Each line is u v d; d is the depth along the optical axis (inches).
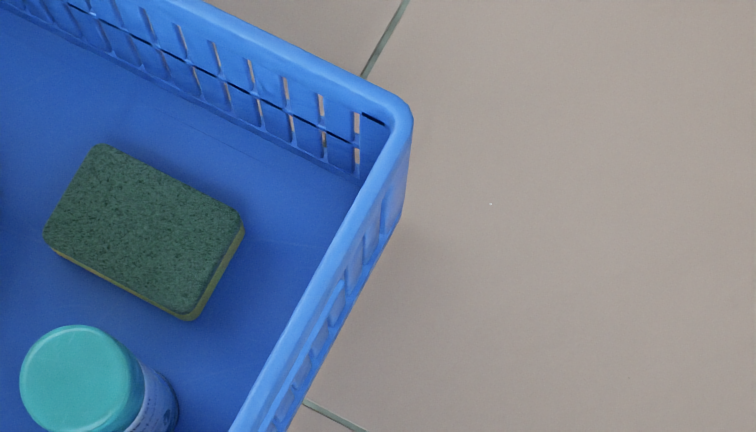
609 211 29.68
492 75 30.45
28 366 22.28
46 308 28.48
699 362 28.84
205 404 28.01
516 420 28.48
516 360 28.81
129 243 27.66
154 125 29.55
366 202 22.74
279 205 29.13
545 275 29.29
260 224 29.01
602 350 28.89
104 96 29.71
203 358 28.26
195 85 28.45
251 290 28.64
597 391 28.66
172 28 25.22
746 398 28.65
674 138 30.13
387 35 30.71
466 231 29.52
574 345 28.91
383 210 26.39
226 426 27.90
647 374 28.77
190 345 28.33
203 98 29.15
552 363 28.80
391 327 28.96
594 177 29.87
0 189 29.14
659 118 30.25
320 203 29.15
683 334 29.00
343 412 28.48
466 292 29.18
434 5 30.87
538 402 28.59
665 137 30.13
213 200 27.92
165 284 27.45
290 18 30.75
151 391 24.54
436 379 28.69
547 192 29.77
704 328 29.03
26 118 29.56
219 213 27.85
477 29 30.73
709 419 28.53
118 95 29.72
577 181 29.84
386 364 28.75
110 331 28.38
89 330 22.47
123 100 29.69
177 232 27.73
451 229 29.53
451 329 28.96
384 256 29.36
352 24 30.73
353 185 29.26
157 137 29.48
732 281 29.31
